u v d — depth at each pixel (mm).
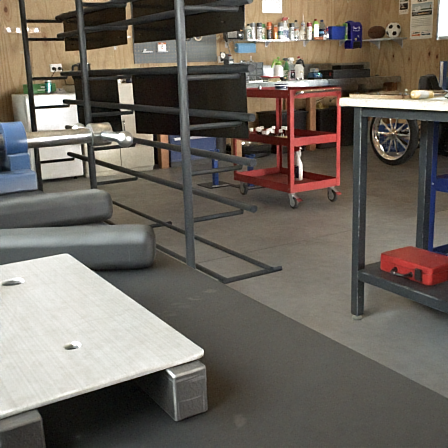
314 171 6285
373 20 8590
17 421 169
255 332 260
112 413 202
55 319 233
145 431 191
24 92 6159
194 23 3041
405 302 2786
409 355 2282
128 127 6452
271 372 226
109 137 627
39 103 5902
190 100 3190
